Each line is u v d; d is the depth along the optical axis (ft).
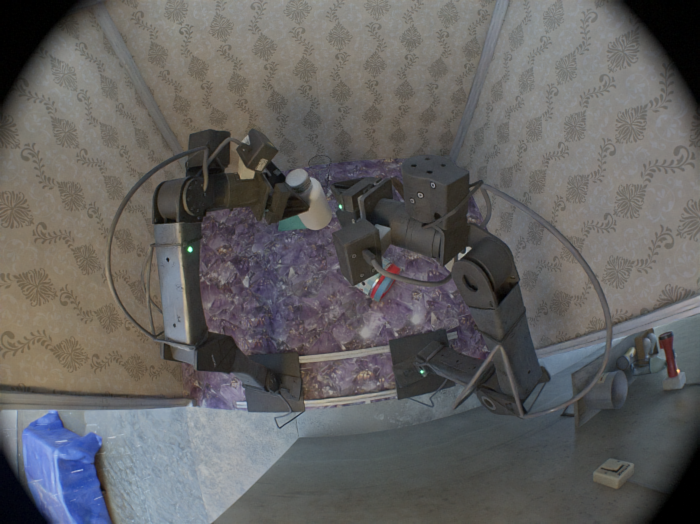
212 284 2.770
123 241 1.638
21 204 0.494
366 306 2.655
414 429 4.097
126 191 1.631
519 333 0.839
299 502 1.617
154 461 3.820
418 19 1.425
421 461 2.407
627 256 0.933
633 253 0.874
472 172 3.075
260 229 3.044
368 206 1.029
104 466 3.380
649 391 1.115
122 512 2.788
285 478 2.224
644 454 0.530
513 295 0.798
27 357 0.497
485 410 4.032
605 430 1.131
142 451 3.882
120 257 1.592
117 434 3.960
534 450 1.599
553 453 1.341
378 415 4.622
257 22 1.305
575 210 1.422
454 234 0.872
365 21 1.473
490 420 3.269
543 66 1.114
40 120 0.476
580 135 1.102
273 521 1.226
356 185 1.098
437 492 1.523
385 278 2.336
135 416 4.296
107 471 3.328
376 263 0.888
